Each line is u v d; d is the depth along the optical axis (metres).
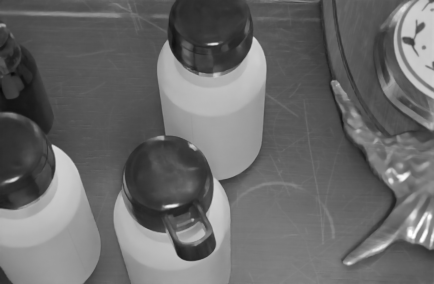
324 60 0.774
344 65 0.756
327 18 0.773
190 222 0.545
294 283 0.700
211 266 0.614
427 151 0.715
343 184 0.730
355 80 0.750
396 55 0.729
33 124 0.563
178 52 0.598
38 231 0.595
